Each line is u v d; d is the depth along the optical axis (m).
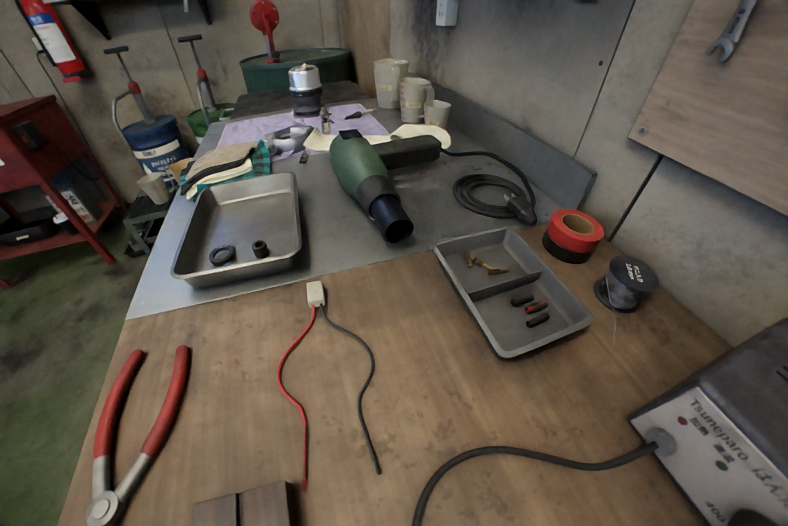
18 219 1.460
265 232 0.374
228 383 0.229
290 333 0.267
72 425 0.899
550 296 0.288
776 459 0.110
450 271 0.292
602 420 0.200
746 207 0.213
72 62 1.173
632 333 0.255
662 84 0.241
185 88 1.526
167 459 0.184
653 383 0.218
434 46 0.663
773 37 0.163
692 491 0.148
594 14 0.295
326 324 0.274
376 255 0.341
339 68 1.312
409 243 0.355
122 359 0.241
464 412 0.213
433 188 0.447
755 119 0.185
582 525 0.155
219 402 0.217
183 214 0.413
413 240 0.359
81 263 1.549
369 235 0.367
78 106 1.382
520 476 0.178
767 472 0.112
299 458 0.190
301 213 0.404
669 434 0.159
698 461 0.144
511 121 0.490
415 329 0.269
